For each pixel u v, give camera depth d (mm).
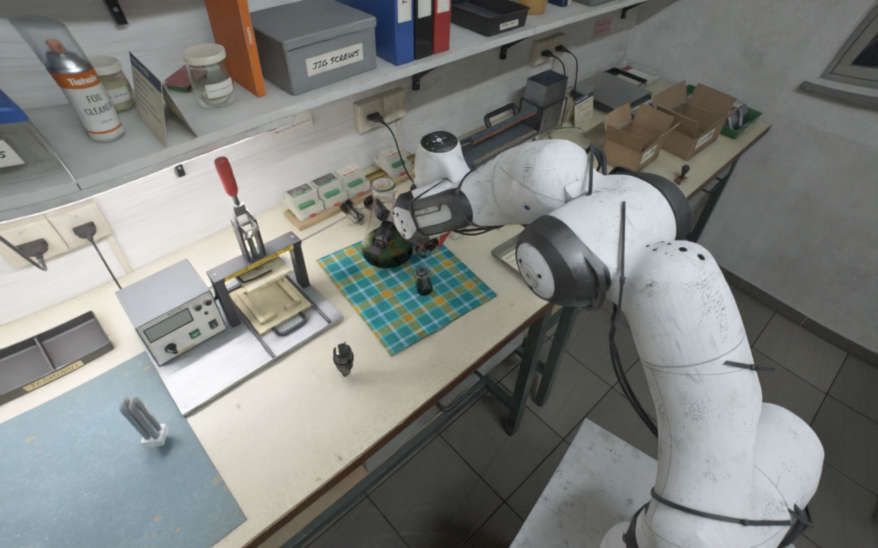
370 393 963
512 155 629
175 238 1208
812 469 528
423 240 868
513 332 1093
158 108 782
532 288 552
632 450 924
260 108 918
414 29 1069
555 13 1421
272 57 944
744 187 2236
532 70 1888
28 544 761
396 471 1743
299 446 878
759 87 1995
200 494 803
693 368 471
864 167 1866
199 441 869
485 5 1387
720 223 2407
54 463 834
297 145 1320
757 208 2235
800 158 2003
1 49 832
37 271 1022
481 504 1673
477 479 1735
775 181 2119
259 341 1015
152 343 922
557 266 506
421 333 1069
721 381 468
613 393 2016
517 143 1672
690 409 484
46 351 984
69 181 728
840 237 2028
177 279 968
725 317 465
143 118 862
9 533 773
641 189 554
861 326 2134
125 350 1001
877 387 2100
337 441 889
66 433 869
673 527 482
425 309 1119
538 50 1797
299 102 942
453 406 1051
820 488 1767
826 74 1873
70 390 928
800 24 1807
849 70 1831
